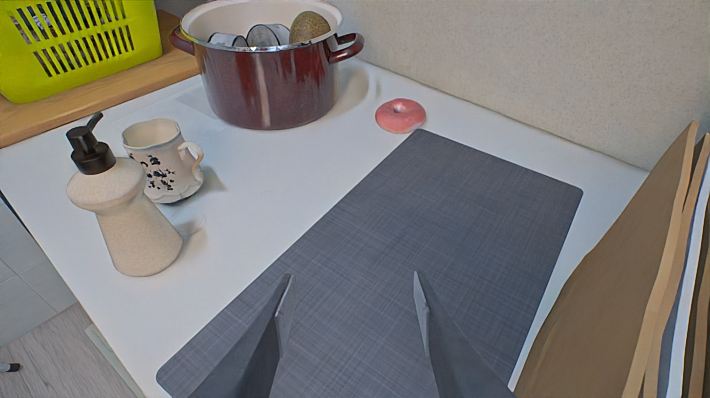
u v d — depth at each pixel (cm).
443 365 10.6
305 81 58.8
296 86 58.4
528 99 64.7
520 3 57.7
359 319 39.0
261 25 67.5
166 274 42.8
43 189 52.4
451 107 70.3
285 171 56.2
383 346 37.0
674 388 14.7
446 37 68.6
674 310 17.8
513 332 38.3
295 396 33.5
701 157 24.8
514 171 56.8
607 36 52.6
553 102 62.2
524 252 45.7
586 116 59.9
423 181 54.7
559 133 64.2
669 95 51.5
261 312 12.8
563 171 57.4
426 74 75.6
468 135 63.8
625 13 50.0
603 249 33.1
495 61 65.0
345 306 40.0
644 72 52.0
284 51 54.0
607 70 54.8
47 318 137.3
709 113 49.7
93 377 123.7
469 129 65.1
